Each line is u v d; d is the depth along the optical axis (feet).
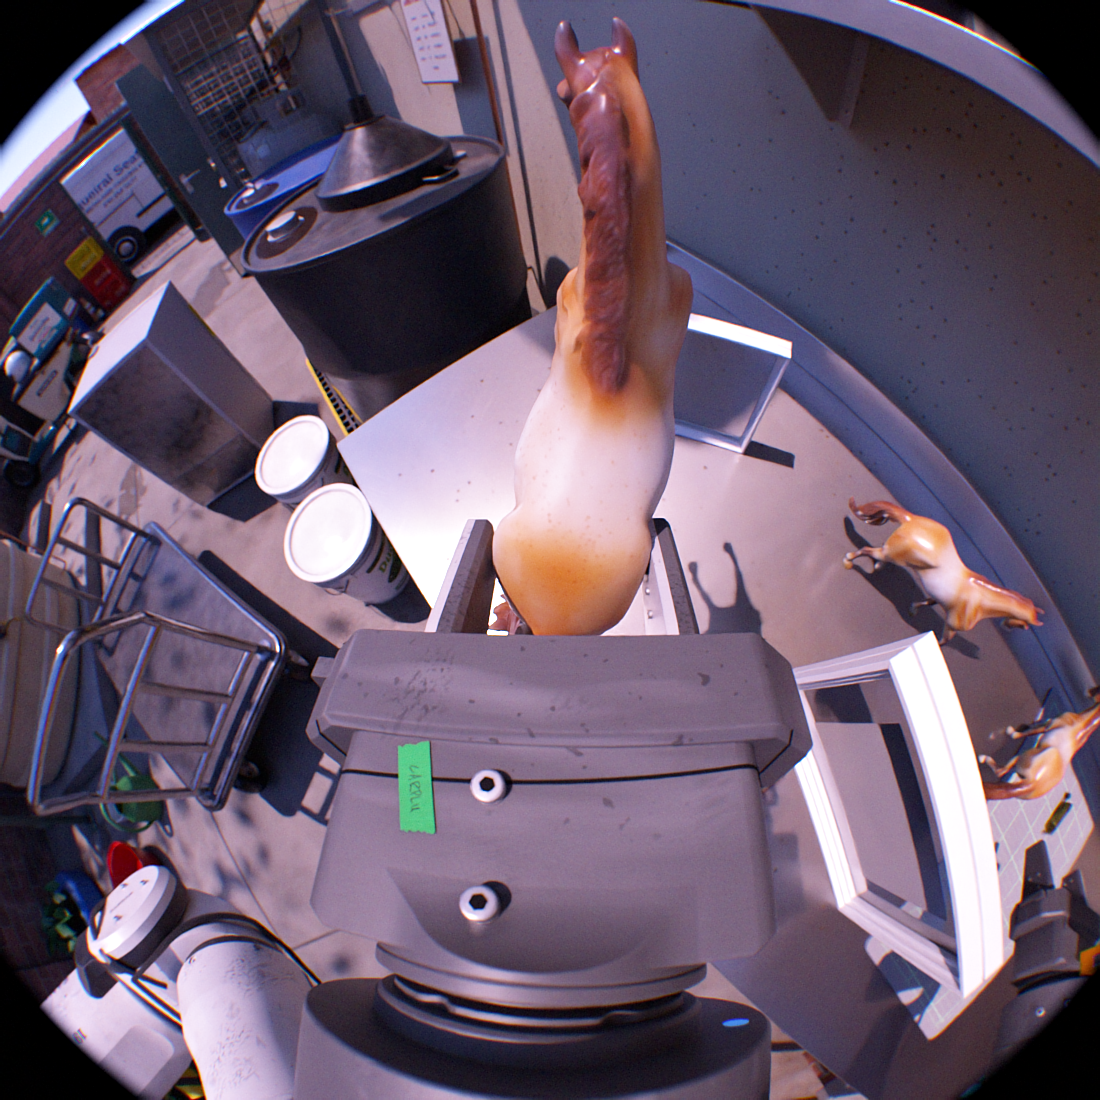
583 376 0.344
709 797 0.211
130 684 2.128
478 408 1.788
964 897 0.425
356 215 1.904
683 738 0.235
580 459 0.377
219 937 0.379
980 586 0.897
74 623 4.430
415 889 0.179
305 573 3.529
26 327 4.260
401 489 1.683
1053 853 0.749
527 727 0.244
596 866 0.189
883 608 1.316
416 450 1.744
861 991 0.788
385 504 1.666
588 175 0.218
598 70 0.172
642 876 0.182
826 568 1.396
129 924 0.288
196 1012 0.212
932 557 0.973
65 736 3.738
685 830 0.198
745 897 0.166
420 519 1.624
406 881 0.182
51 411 6.307
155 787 3.908
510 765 0.234
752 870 0.176
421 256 1.940
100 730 3.907
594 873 0.186
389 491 1.686
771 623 1.354
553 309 1.982
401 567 4.405
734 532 1.481
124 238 11.579
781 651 1.317
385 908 0.170
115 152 7.571
